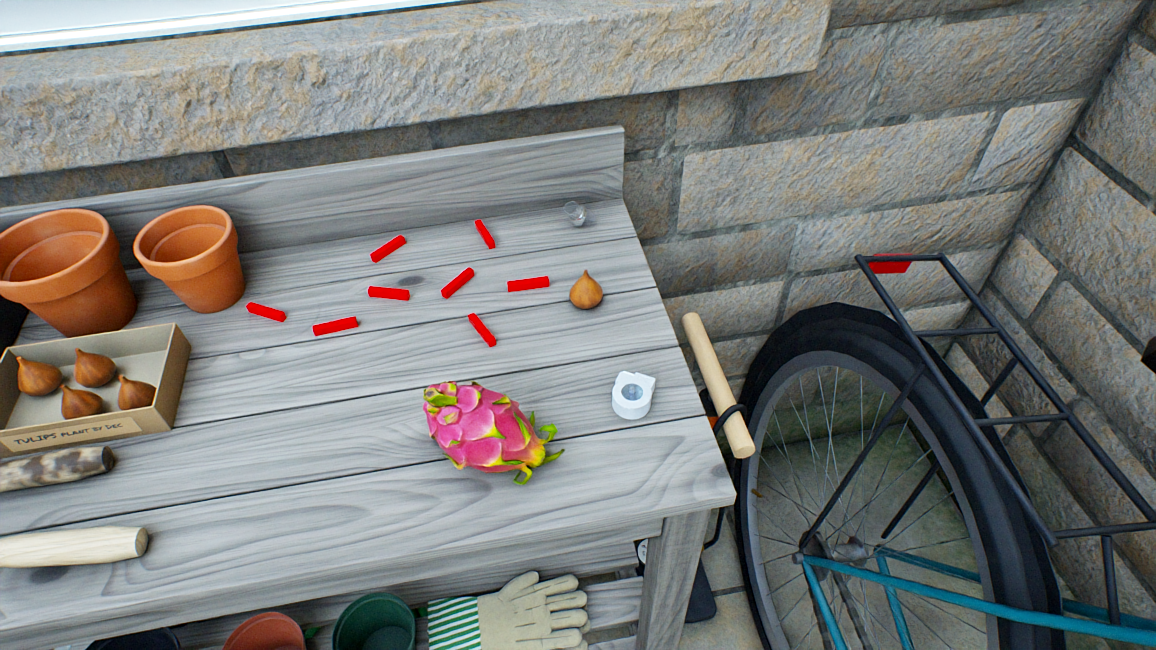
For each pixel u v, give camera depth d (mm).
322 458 680
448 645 1083
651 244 1116
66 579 611
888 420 881
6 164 775
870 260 929
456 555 659
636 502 634
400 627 1124
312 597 672
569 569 1179
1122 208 1021
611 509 631
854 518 1518
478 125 909
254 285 848
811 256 1190
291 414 717
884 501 1541
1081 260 1104
